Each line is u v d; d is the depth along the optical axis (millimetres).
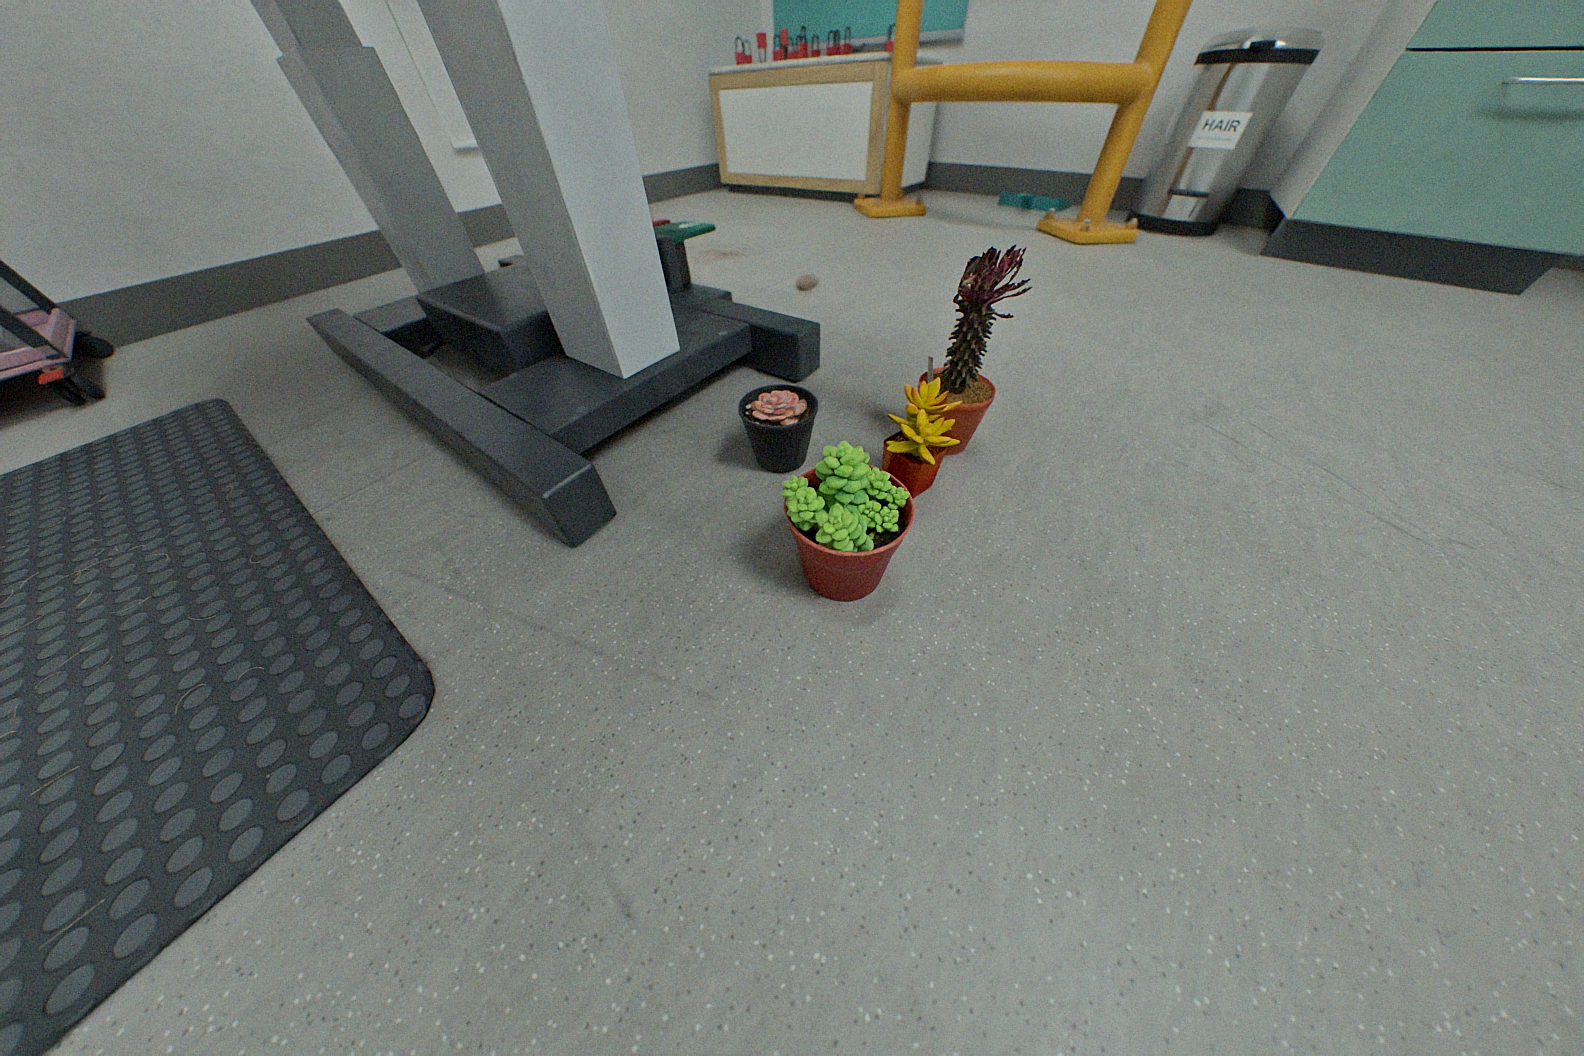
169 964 212
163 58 812
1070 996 201
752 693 319
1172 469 484
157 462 548
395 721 298
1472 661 309
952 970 210
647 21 1514
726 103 1703
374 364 574
